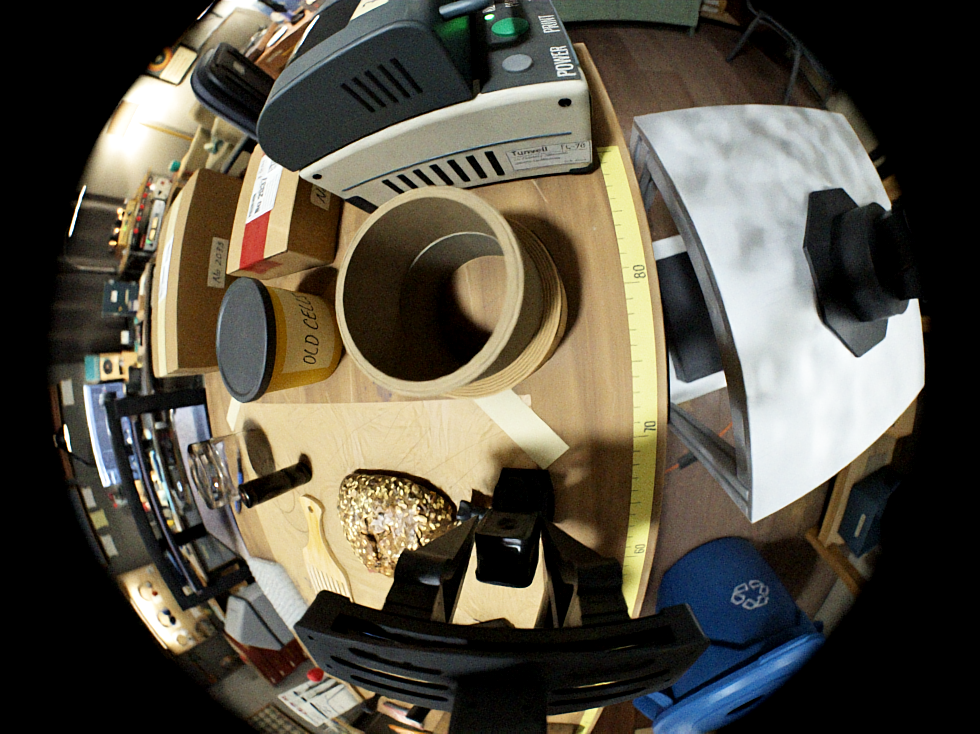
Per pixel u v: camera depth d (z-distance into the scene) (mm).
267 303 171
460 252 194
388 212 123
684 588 727
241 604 903
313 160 141
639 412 183
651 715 329
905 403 118
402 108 113
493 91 111
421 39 71
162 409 529
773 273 218
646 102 873
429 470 229
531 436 204
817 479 194
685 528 904
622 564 186
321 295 257
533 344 155
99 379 779
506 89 109
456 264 209
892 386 138
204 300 236
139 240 1061
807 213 190
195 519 1058
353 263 132
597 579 96
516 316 108
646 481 182
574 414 196
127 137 586
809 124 159
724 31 620
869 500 344
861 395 170
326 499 268
